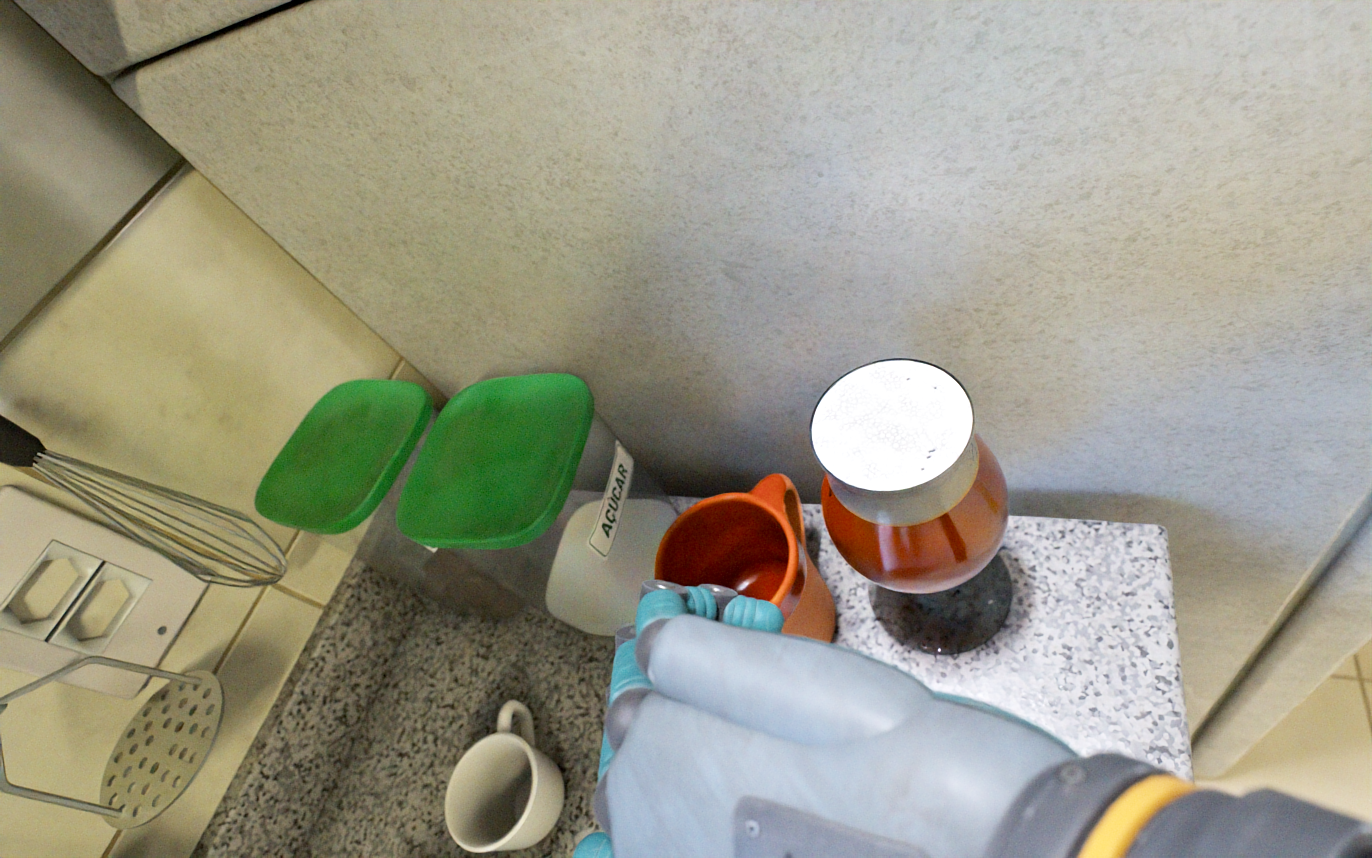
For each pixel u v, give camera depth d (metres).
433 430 0.413
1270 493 0.399
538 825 0.400
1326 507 0.397
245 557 0.465
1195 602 0.535
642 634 0.167
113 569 0.391
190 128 0.367
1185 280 0.292
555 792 0.414
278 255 0.487
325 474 0.428
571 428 0.372
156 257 0.420
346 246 0.420
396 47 0.293
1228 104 0.230
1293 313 0.293
